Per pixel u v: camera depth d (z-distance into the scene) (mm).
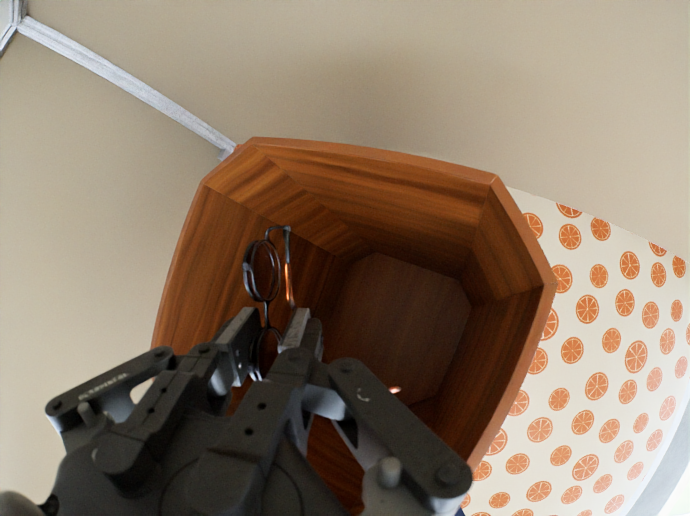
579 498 275
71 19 183
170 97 512
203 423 63
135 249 609
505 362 142
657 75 87
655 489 485
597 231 366
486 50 196
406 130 415
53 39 206
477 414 149
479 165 425
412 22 199
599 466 278
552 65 168
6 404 274
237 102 485
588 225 375
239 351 111
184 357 90
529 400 376
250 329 126
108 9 191
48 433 387
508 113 271
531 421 366
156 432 50
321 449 273
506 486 352
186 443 55
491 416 122
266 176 263
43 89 256
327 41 264
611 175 252
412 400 452
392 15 198
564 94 192
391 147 494
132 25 243
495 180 140
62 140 350
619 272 338
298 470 52
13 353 316
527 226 129
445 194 179
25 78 203
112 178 495
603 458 279
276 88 403
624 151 200
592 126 205
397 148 489
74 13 171
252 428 57
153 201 617
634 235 328
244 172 248
